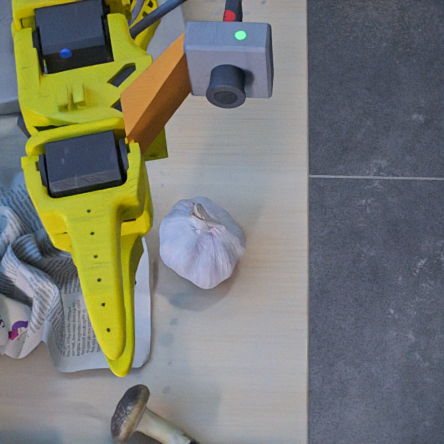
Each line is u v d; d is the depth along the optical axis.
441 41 1.857
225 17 0.478
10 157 0.799
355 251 1.660
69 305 0.734
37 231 0.763
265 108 0.814
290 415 0.695
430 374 1.557
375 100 1.798
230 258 0.716
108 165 0.452
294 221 0.765
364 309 1.612
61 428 0.695
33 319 0.706
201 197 0.737
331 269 1.646
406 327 1.595
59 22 0.515
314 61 1.841
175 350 0.720
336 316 1.608
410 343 1.582
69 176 0.450
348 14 1.891
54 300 0.696
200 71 0.476
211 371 0.712
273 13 0.859
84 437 0.691
